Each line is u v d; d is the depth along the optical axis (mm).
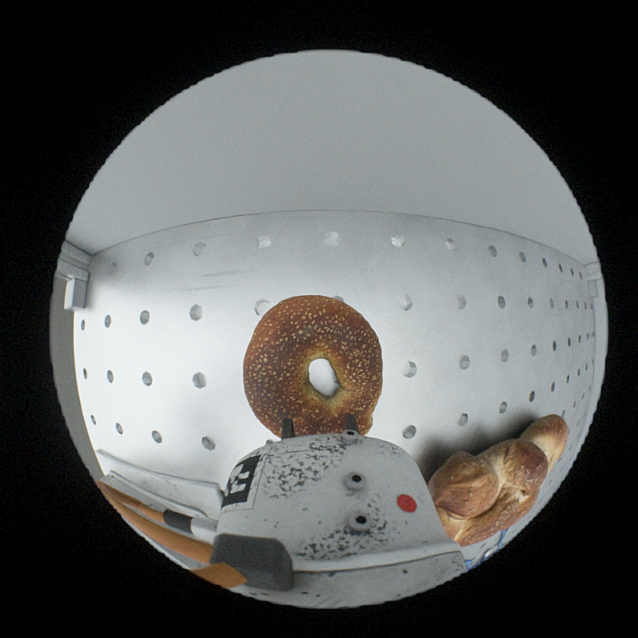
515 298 199
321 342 153
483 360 191
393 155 116
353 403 156
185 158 96
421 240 192
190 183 121
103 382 158
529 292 203
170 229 173
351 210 188
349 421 107
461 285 193
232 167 117
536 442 155
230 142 94
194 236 175
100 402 156
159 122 55
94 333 159
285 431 102
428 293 189
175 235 173
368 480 61
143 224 152
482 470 133
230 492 64
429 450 182
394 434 180
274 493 57
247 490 61
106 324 165
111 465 143
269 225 181
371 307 184
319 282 182
